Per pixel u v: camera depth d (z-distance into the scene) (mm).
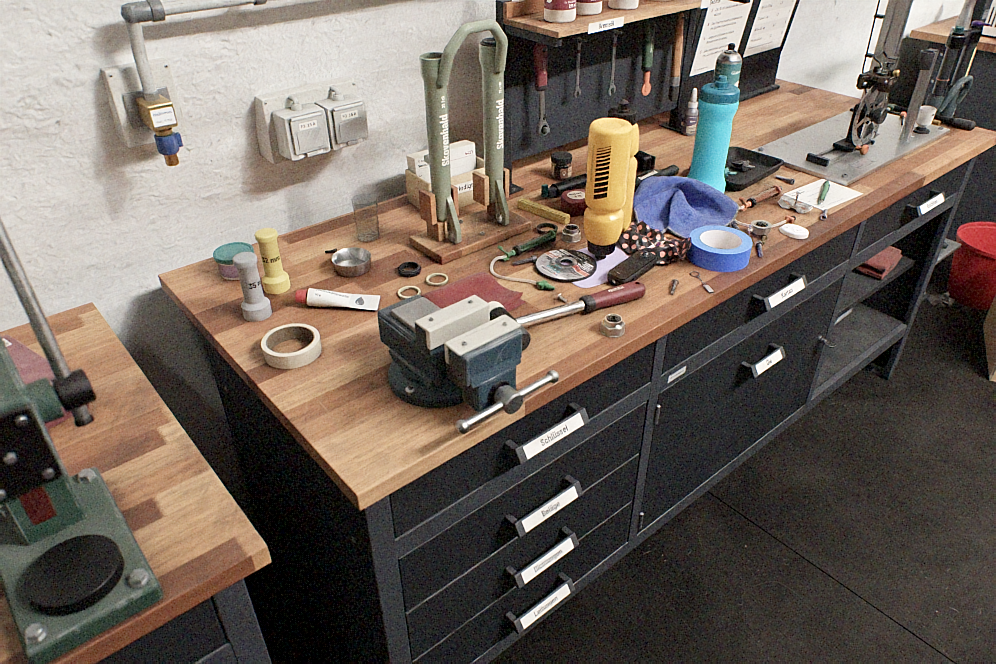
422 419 1029
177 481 934
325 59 1405
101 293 1382
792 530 1921
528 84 1586
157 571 821
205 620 882
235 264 1179
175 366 1562
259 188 1490
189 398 1621
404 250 1438
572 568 1490
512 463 1171
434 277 1351
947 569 1819
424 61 1228
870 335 2265
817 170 1729
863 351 2197
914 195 1833
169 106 1155
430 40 1537
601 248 1359
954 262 2802
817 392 2039
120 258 1372
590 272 1348
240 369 1138
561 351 1160
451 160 1602
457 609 1262
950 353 2558
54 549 791
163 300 1470
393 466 954
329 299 1252
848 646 1651
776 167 1715
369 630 1219
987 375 2456
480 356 938
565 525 1386
